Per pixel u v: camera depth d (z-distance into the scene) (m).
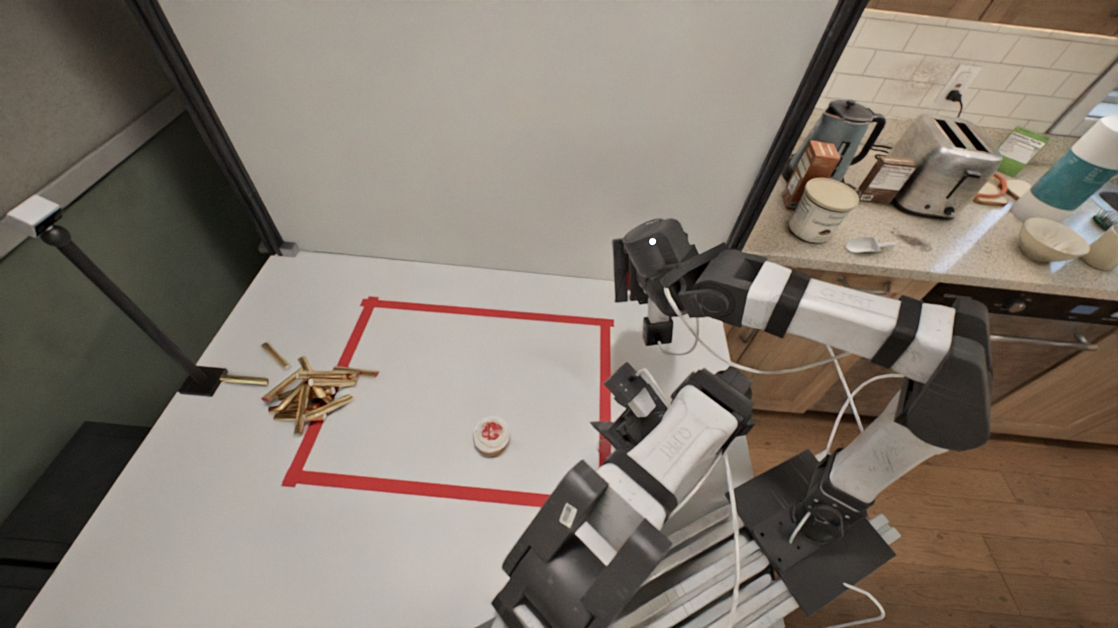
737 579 0.481
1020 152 1.461
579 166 0.896
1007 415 1.726
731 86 0.763
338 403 0.850
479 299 1.063
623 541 0.366
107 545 0.695
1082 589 1.578
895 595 1.520
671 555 0.710
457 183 0.943
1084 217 1.388
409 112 0.832
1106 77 1.365
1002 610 1.516
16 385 1.040
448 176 0.932
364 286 1.061
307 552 0.709
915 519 1.686
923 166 1.250
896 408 0.510
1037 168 1.560
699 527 0.739
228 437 0.813
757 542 0.725
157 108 1.306
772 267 0.516
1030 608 1.527
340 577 0.692
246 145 0.904
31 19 0.999
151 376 1.389
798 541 0.722
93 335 1.202
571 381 0.942
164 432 0.810
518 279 1.113
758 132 0.821
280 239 1.084
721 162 0.871
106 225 1.206
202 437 0.810
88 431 1.145
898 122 1.502
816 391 1.681
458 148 0.882
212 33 0.748
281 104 0.835
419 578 0.699
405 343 0.969
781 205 1.305
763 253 1.165
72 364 1.156
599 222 0.999
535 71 0.763
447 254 1.101
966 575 1.577
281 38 0.747
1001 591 1.553
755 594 0.707
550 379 0.941
